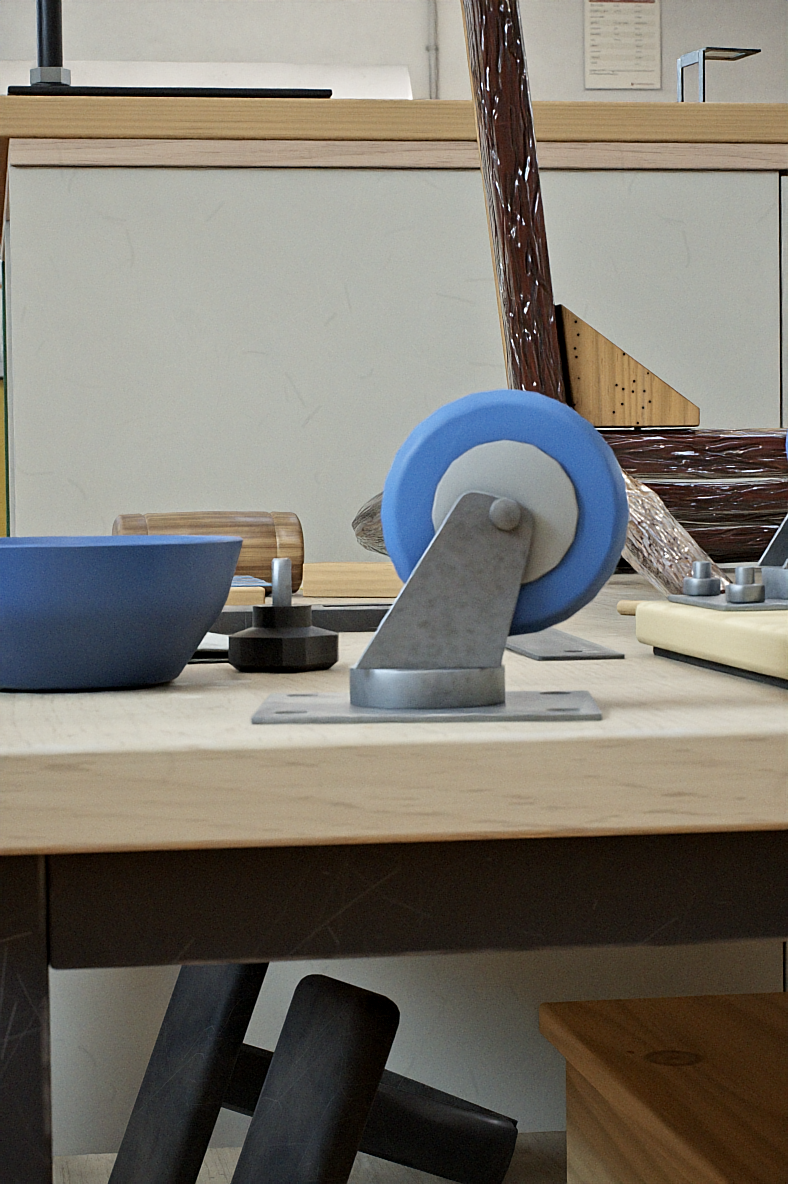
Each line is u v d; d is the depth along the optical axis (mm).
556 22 7220
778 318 2051
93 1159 1865
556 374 1438
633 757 754
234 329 1988
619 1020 1256
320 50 7127
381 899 767
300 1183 1244
